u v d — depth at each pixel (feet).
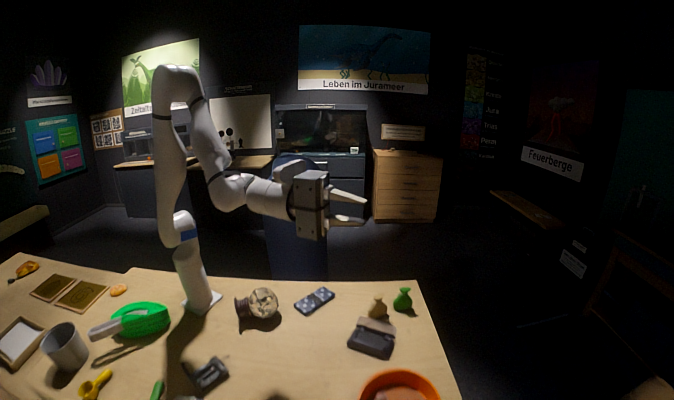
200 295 2.293
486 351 4.405
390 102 9.943
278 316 2.414
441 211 11.738
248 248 7.983
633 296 4.356
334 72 9.316
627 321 3.561
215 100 9.188
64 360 1.101
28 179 5.352
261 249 7.989
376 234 9.370
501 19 8.624
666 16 2.574
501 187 11.684
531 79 8.654
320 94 9.636
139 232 8.267
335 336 2.228
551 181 8.139
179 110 9.236
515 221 10.487
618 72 4.593
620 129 4.909
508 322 5.111
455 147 10.824
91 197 9.328
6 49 3.043
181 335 1.959
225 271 6.681
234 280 2.889
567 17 5.946
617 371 3.156
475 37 8.969
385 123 10.264
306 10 8.254
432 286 6.548
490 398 3.397
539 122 8.554
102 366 1.357
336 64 9.197
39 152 5.787
